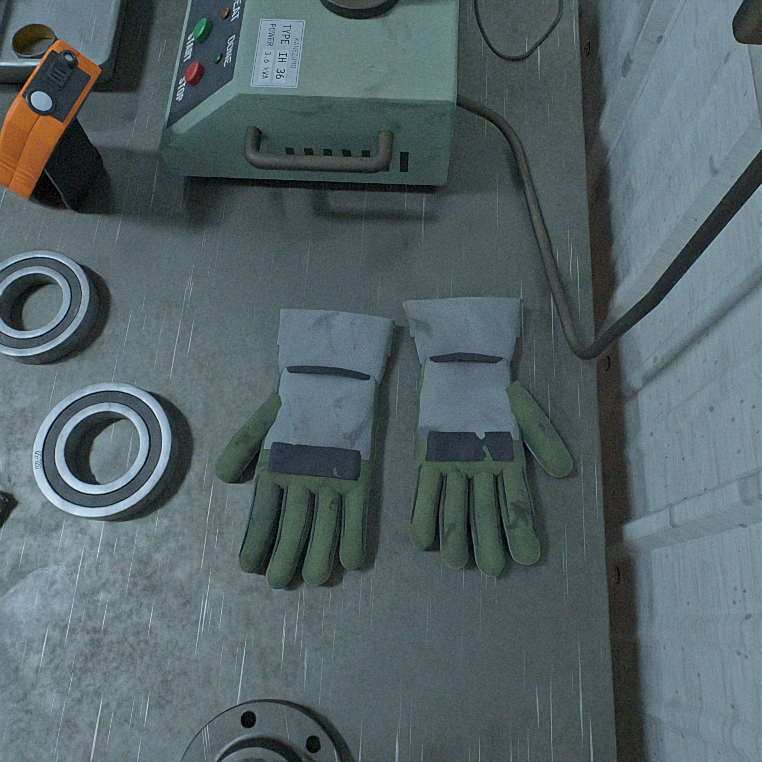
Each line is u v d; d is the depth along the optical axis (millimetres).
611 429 726
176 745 521
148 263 663
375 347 608
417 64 572
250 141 598
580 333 630
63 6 772
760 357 421
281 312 626
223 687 535
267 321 640
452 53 577
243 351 630
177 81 660
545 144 702
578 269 653
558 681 532
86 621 553
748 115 421
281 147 628
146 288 654
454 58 576
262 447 579
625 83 691
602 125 754
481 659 538
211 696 533
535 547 546
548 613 549
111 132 716
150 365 627
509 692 530
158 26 765
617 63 768
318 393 590
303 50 580
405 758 516
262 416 587
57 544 574
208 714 528
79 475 590
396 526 574
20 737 525
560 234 666
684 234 535
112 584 562
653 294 453
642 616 607
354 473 561
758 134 425
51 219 682
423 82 566
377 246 665
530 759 514
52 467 574
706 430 500
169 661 542
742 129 429
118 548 572
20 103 523
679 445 547
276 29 587
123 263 663
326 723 525
